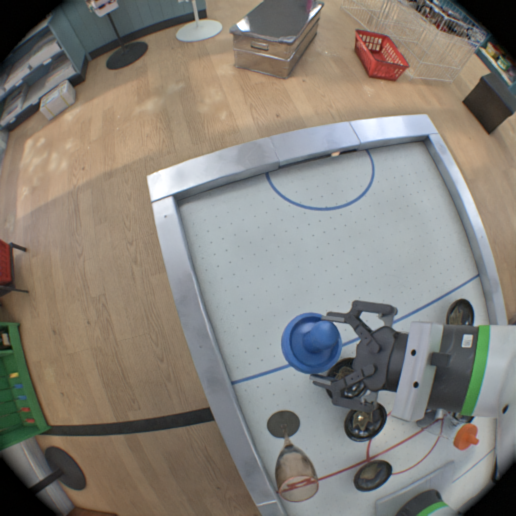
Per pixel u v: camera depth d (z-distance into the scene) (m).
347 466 0.467
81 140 1.468
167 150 1.436
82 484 1.025
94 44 1.495
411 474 0.453
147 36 1.684
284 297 0.537
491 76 1.198
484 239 0.527
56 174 1.423
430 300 0.535
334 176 0.584
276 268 0.547
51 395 1.167
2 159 1.475
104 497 1.036
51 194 1.397
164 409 1.188
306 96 1.516
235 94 1.514
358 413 0.482
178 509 1.056
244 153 0.554
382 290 0.540
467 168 1.455
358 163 0.591
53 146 1.469
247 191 0.575
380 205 0.573
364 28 1.727
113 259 1.322
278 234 0.559
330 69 1.576
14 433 0.860
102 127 1.482
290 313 0.531
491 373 0.168
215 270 0.545
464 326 0.233
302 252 0.553
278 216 0.566
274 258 0.550
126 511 1.023
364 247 0.556
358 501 0.443
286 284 0.541
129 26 1.497
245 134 1.454
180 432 1.166
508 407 0.109
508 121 1.606
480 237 0.528
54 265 1.313
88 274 1.307
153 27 1.622
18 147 1.490
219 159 0.551
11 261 1.153
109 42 1.560
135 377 1.215
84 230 1.351
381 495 0.443
